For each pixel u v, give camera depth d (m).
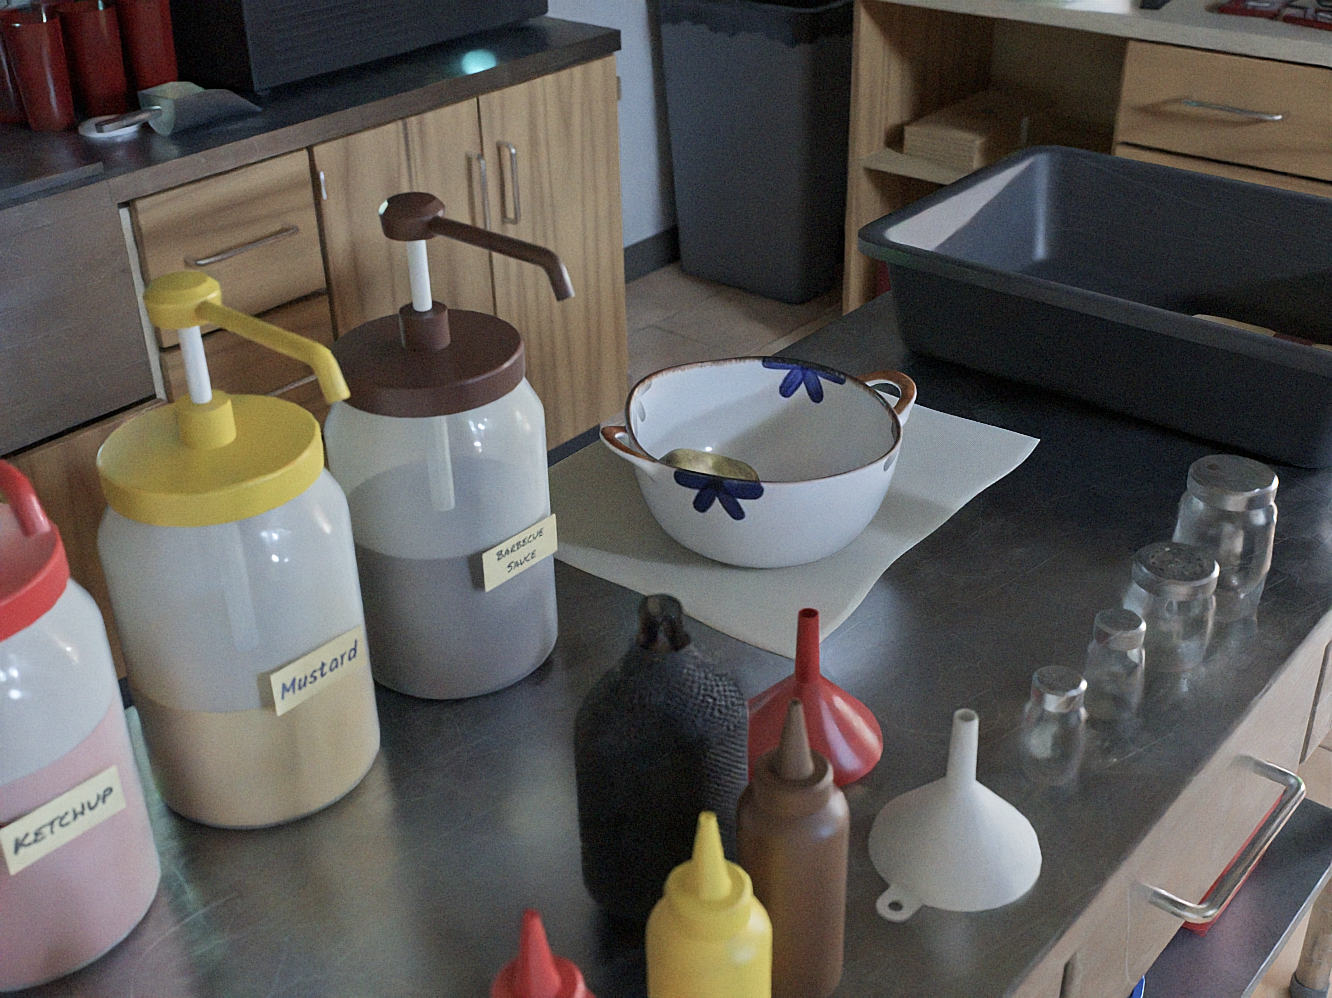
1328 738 2.474
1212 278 1.689
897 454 1.228
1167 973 1.676
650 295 4.133
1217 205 1.666
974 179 1.689
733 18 3.751
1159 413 1.433
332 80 2.604
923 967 0.884
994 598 1.208
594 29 2.876
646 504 1.264
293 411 0.968
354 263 2.568
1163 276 1.723
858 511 1.214
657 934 0.740
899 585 1.227
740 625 1.183
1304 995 1.998
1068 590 1.215
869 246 1.530
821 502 1.183
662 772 0.855
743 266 4.089
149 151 2.279
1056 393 1.504
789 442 1.364
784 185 3.879
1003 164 1.731
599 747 0.849
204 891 0.950
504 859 0.968
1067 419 1.468
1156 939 1.132
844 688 1.113
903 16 3.396
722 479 1.163
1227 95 2.812
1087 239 1.770
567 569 1.259
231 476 0.896
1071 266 1.786
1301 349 1.291
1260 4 2.857
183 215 2.292
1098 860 0.955
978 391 1.524
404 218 0.986
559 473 1.377
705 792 0.873
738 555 1.213
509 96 2.720
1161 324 1.356
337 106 2.465
